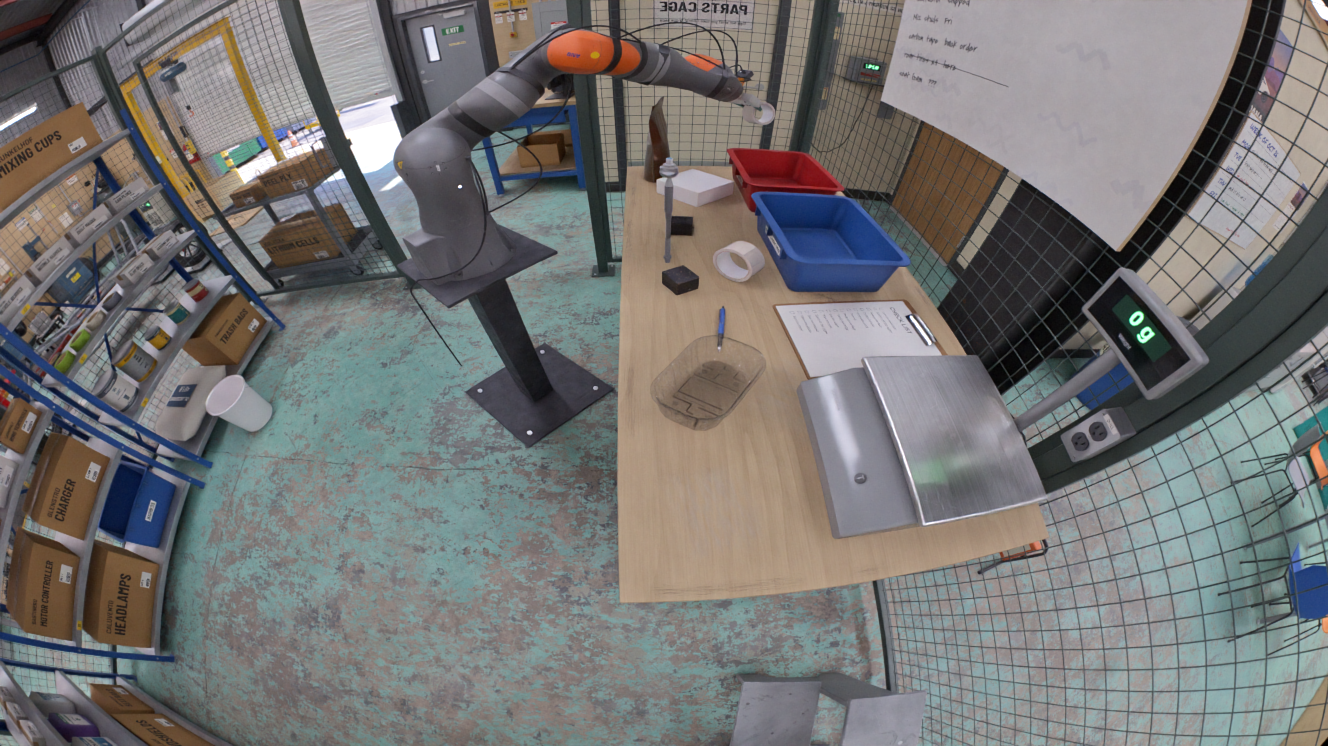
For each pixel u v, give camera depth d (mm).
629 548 528
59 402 1558
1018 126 497
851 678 897
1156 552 1066
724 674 1022
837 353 751
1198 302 1345
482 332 1985
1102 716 589
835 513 519
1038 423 1615
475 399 1709
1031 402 1699
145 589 784
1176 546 1051
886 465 521
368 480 1451
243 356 1747
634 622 1150
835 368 727
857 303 845
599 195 1817
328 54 2778
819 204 976
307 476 1438
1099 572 1082
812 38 1087
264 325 1908
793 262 794
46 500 460
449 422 1645
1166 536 1105
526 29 3090
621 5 1640
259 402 1552
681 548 528
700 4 993
